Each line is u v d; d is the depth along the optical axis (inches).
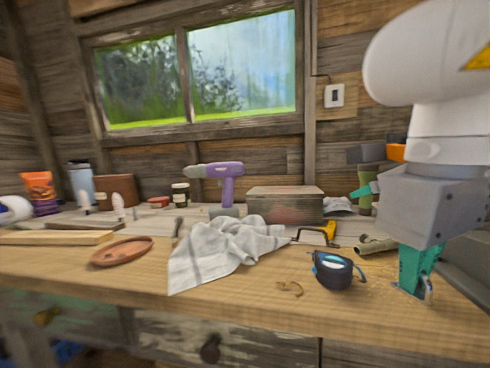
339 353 10.23
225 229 18.07
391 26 5.44
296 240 16.54
